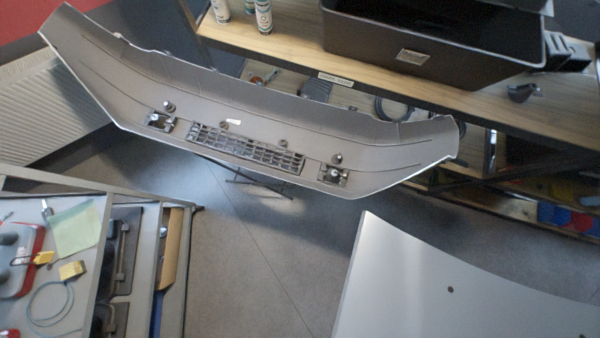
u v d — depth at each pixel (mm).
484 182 1407
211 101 1217
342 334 949
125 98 1134
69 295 834
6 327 798
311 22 958
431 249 987
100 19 1213
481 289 938
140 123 1136
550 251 1963
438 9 977
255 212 1939
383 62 874
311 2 989
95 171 1974
